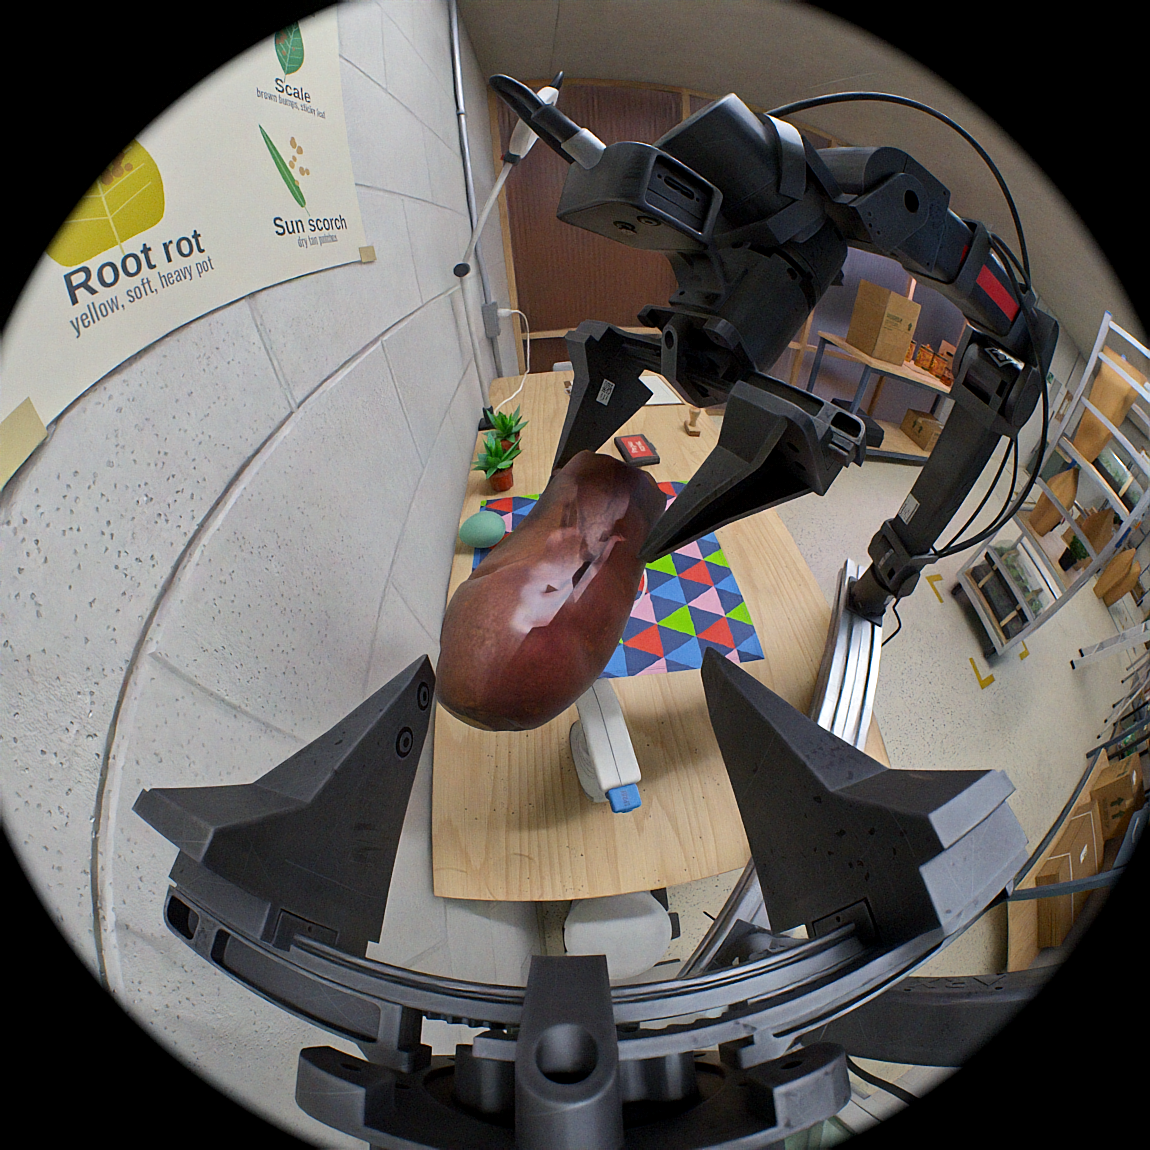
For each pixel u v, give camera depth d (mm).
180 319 76
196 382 104
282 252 133
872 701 349
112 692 58
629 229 88
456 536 634
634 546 152
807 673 426
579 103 794
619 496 151
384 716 72
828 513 1849
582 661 120
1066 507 564
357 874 52
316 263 176
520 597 113
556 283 1810
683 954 698
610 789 185
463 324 712
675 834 324
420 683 91
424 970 206
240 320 123
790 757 58
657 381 990
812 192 72
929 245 69
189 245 57
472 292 794
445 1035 162
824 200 82
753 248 105
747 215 91
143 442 77
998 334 97
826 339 1849
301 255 154
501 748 396
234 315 116
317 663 222
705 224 78
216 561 135
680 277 120
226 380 126
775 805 61
